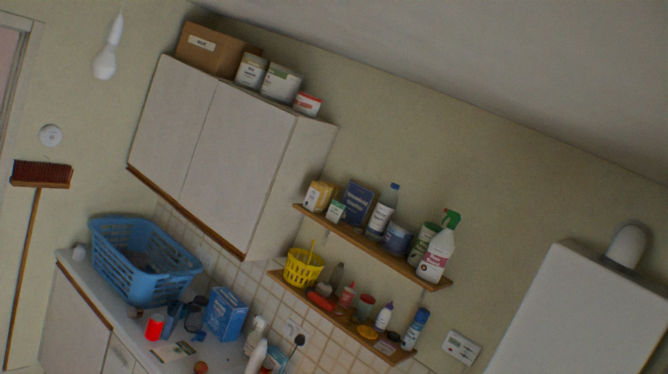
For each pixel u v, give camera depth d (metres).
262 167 2.018
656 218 1.477
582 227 1.614
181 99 2.332
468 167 1.857
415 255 1.855
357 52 1.644
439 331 1.898
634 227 1.403
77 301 2.373
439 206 1.919
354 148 2.148
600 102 0.647
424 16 0.611
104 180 2.556
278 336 2.345
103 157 2.491
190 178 2.271
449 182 1.899
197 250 2.675
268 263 2.393
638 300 1.253
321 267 2.097
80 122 2.301
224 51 2.255
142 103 2.536
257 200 2.027
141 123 2.515
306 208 2.056
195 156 2.256
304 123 1.988
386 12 0.692
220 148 2.162
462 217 1.865
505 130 1.779
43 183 2.215
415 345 1.953
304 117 1.979
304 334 2.247
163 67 2.428
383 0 0.615
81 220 2.544
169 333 2.169
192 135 2.274
